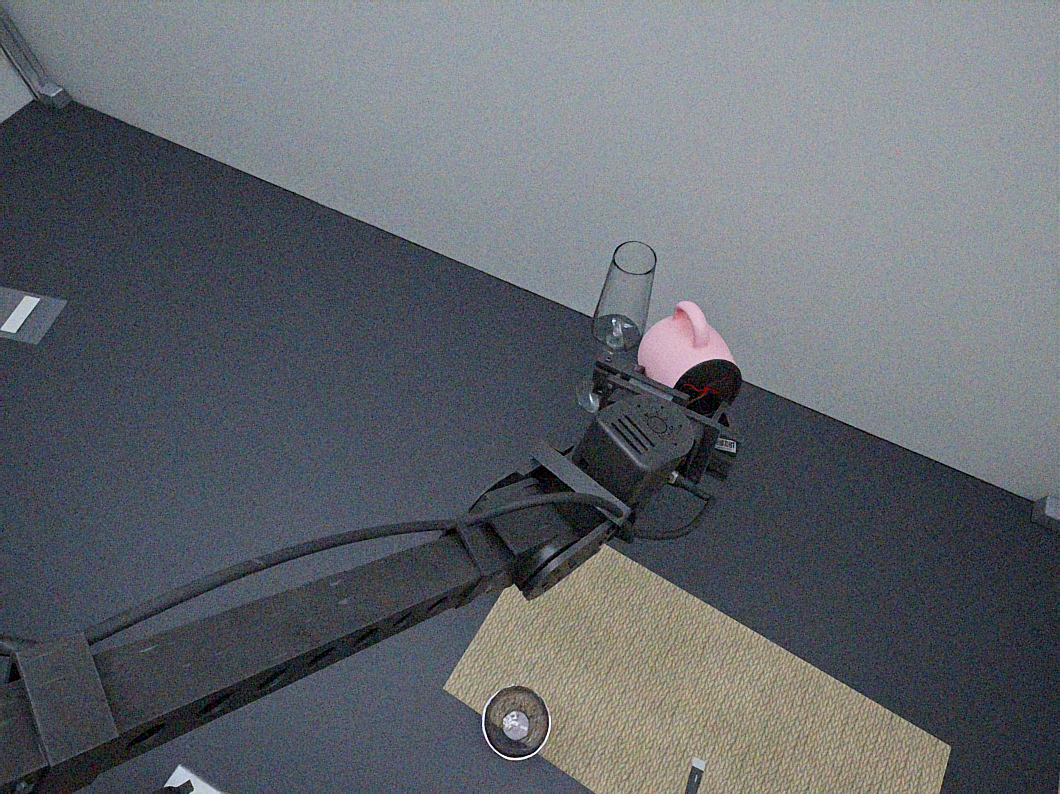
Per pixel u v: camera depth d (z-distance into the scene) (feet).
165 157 3.538
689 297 2.693
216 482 2.660
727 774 2.196
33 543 2.523
